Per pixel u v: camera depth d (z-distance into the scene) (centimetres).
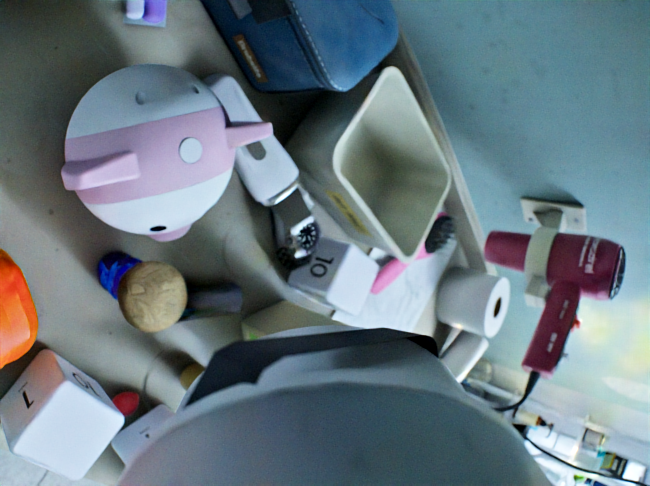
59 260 30.8
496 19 41.0
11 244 27.8
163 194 25.0
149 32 32.3
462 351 79.8
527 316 92.4
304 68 34.2
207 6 34.7
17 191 27.5
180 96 24.7
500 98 49.7
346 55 33.4
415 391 5.6
